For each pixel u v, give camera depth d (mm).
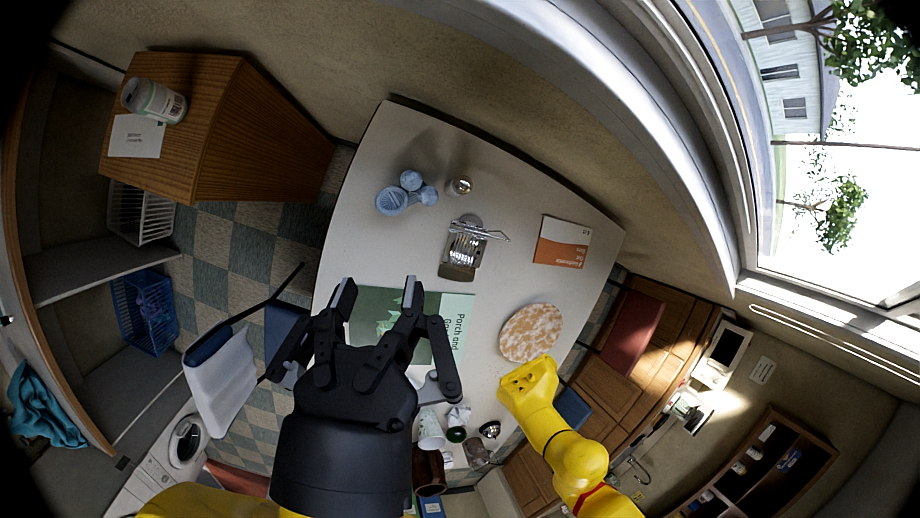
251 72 203
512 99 276
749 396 775
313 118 562
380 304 430
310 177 748
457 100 324
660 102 156
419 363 501
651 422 1097
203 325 795
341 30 160
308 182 750
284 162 513
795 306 276
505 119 345
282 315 596
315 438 63
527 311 543
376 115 324
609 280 952
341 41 184
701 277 694
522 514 1494
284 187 578
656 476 1082
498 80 239
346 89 342
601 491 288
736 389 892
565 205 504
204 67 126
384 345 123
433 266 448
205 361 272
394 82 298
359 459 65
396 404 102
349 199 358
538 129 339
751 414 701
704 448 888
